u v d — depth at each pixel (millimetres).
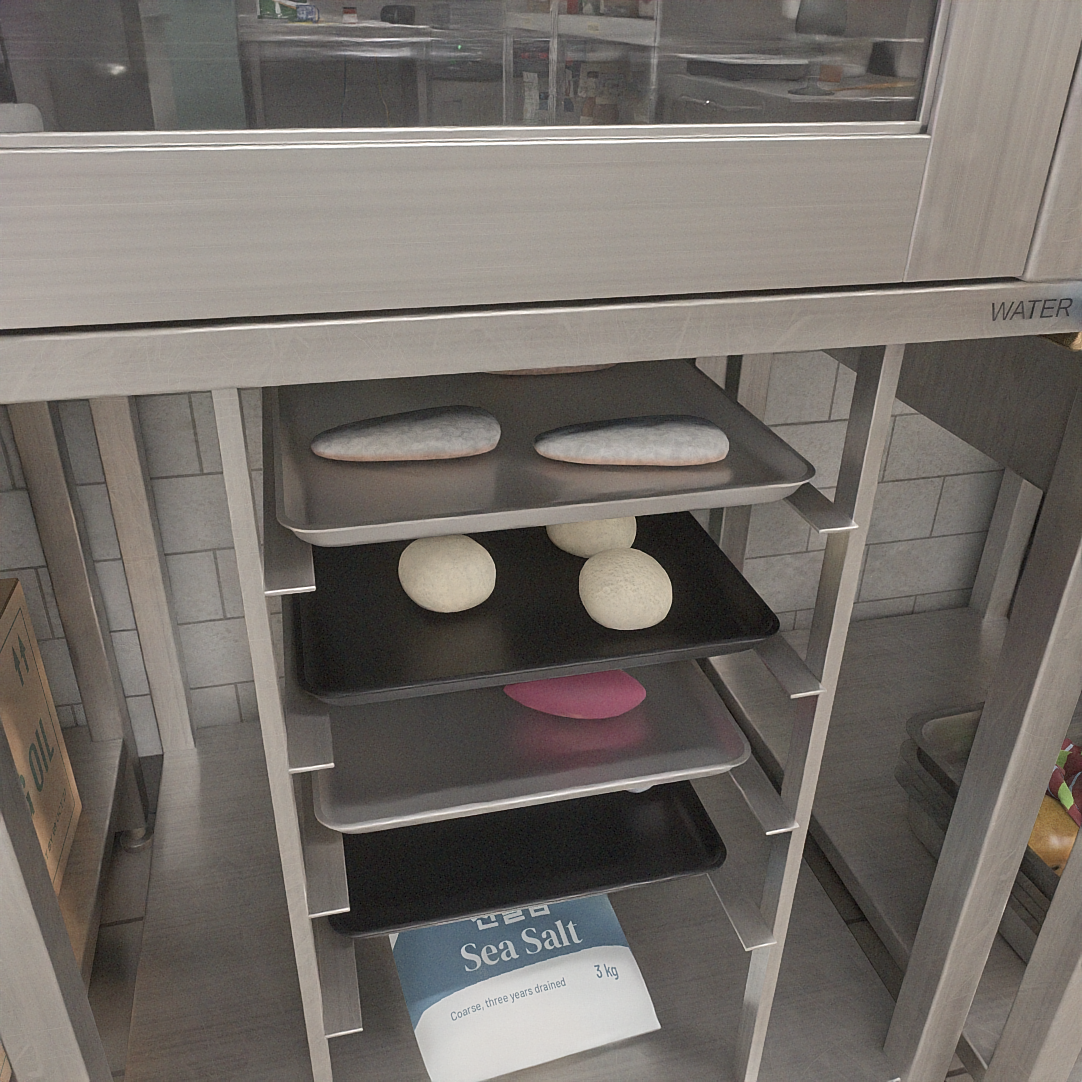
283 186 380
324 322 418
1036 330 507
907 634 1422
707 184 419
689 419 667
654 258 429
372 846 828
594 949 905
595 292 430
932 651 1386
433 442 637
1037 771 696
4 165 354
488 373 800
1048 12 419
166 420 1100
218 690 1282
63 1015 583
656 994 941
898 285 481
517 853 824
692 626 696
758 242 437
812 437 1318
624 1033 872
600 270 426
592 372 806
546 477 628
